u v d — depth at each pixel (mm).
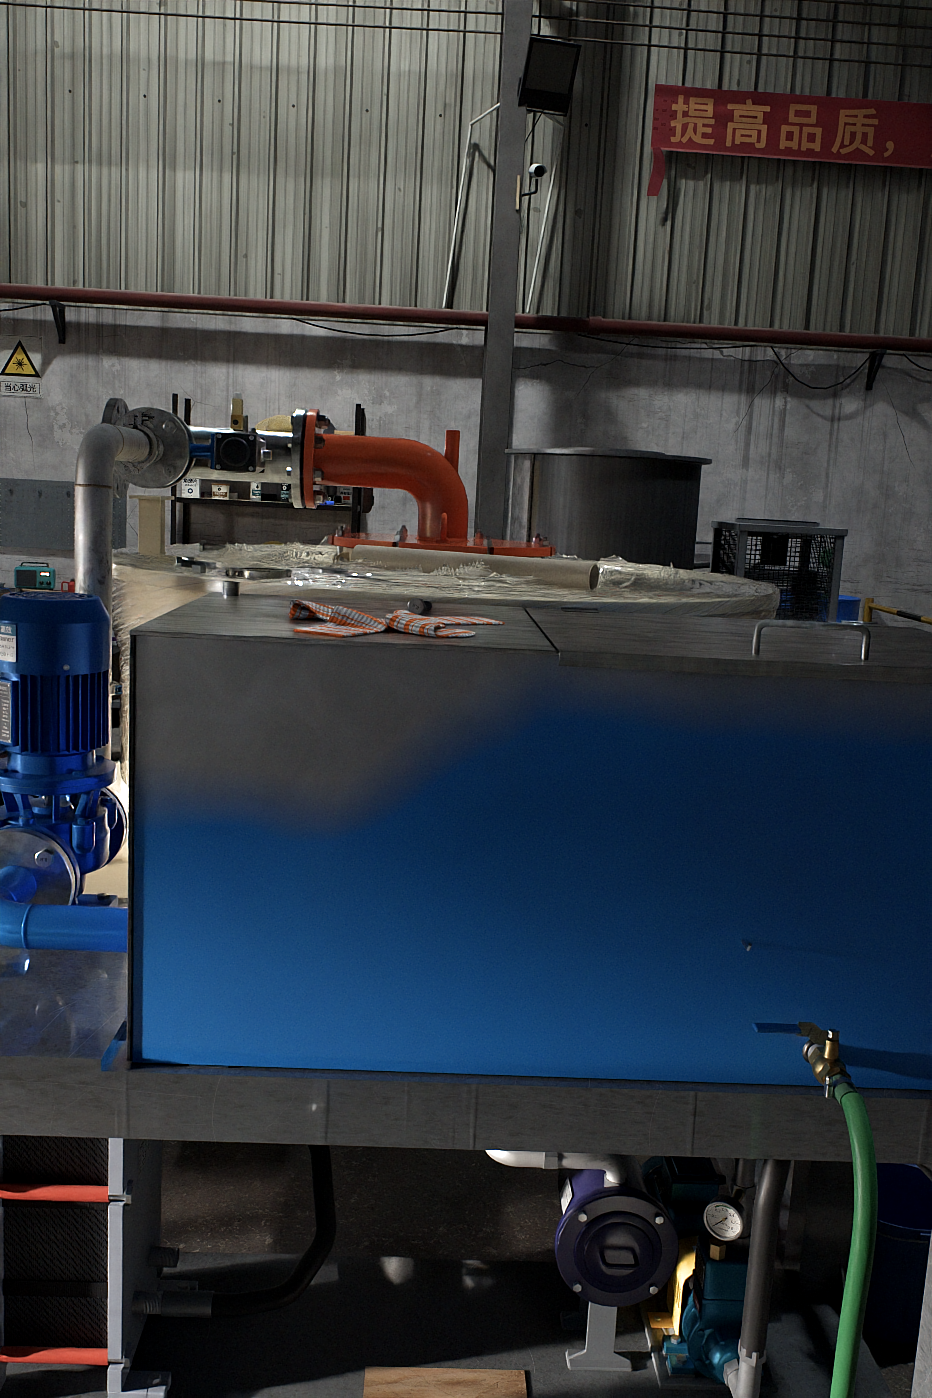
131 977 1553
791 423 8478
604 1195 1947
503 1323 2174
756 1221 1811
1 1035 1601
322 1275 2279
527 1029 1583
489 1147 1587
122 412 2753
